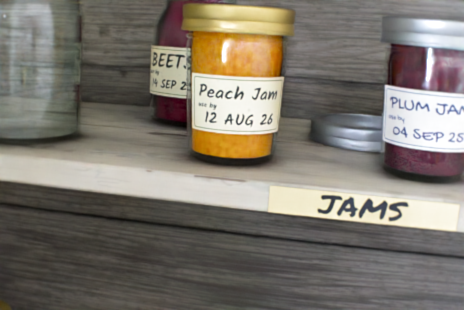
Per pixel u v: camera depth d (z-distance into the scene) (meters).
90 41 0.675
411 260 0.653
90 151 0.410
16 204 0.748
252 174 0.371
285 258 0.681
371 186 0.357
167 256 0.710
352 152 0.456
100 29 0.670
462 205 0.334
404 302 0.664
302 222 0.668
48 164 0.382
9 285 0.767
